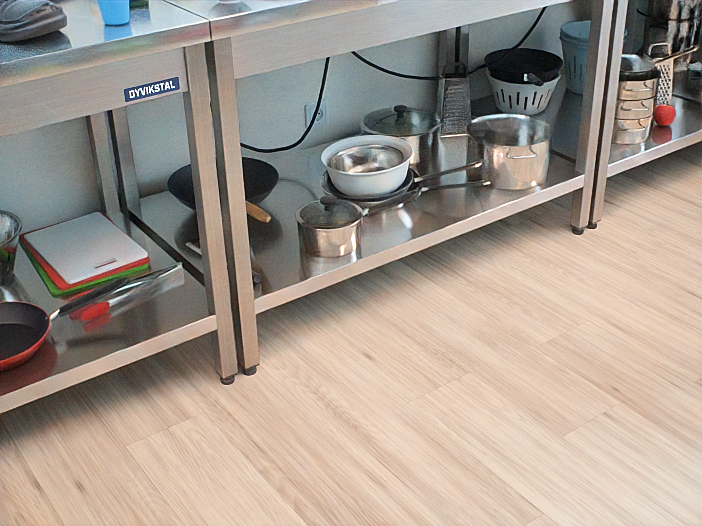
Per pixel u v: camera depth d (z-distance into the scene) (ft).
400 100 9.997
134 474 6.232
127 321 6.656
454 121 9.476
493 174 8.322
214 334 6.854
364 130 8.933
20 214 7.934
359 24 6.452
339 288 8.269
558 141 9.378
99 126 7.773
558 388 6.950
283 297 7.037
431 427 6.596
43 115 5.364
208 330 6.731
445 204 8.184
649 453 6.300
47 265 7.271
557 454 6.317
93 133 7.767
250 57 6.039
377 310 7.943
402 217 7.984
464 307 7.954
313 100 9.307
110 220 7.928
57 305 6.863
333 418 6.706
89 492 6.088
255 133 9.052
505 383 7.019
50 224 8.141
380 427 6.608
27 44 5.337
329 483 6.124
